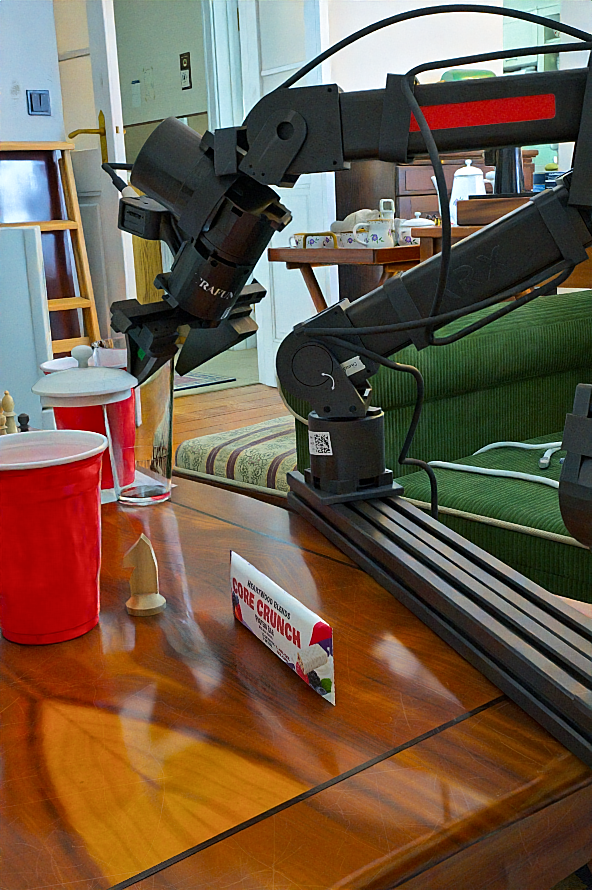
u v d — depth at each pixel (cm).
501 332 145.5
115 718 54.9
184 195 78.4
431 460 140.9
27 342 218.6
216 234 79.5
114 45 335.5
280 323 443.0
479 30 464.0
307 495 86.0
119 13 610.9
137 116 615.4
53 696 57.7
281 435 194.6
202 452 194.1
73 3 344.8
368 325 79.0
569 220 75.0
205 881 41.3
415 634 63.6
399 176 388.3
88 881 41.6
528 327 149.1
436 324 78.4
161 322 82.9
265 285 447.1
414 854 42.9
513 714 53.3
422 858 43.0
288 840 43.7
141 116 612.0
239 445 191.2
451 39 454.0
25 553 62.5
